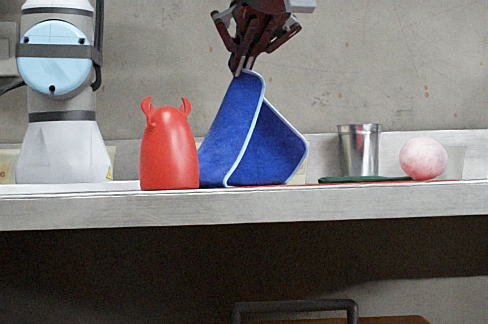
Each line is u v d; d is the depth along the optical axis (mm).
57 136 1792
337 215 1614
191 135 1658
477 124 2246
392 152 2227
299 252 2233
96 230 2223
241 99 1890
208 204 1609
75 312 2220
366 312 2236
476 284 2243
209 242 2229
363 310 2236
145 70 2228
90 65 1691
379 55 2242
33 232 2219
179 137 1641
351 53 2240
